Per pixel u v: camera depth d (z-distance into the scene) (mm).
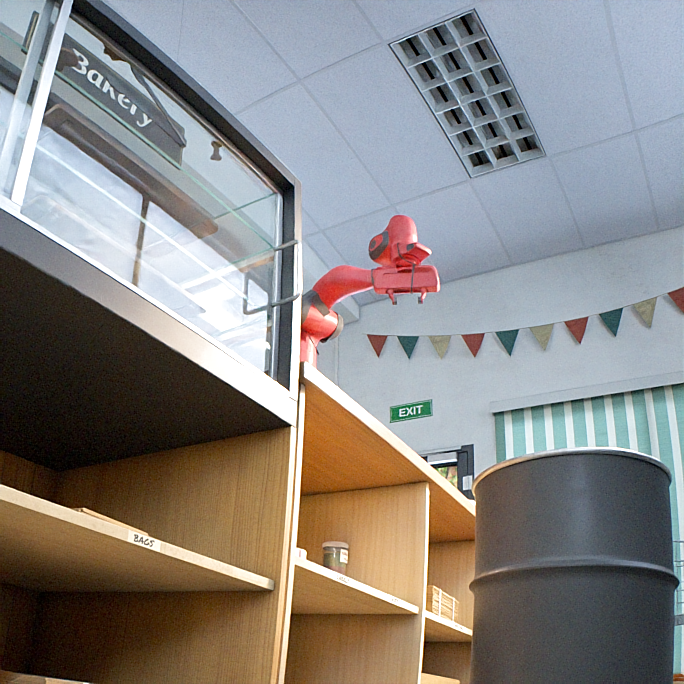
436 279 1856
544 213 3958
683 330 3428
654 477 1081
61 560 1227
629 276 3778
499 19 2820
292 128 4073
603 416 3798
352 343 5532
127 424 1419
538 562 1140
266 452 1324
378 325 5374
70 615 1630
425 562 1756
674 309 3492
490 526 1285
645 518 1056
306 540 2061
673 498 3325
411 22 3056
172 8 3448
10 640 1671
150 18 3551
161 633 1403
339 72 3552
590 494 1098
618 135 3141
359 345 5474
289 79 3717
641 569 1023
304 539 2067
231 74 3803
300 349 2371
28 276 927
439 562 2382
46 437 1568
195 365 1117
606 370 3843
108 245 1249
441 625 1888
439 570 2374
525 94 3186
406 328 5163
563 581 1095
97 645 1534
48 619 1687
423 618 1723
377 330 5371
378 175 4216
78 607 1616
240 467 1363
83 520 936
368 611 1793
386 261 2019
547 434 4093
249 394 1207
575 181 3598
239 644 1253
